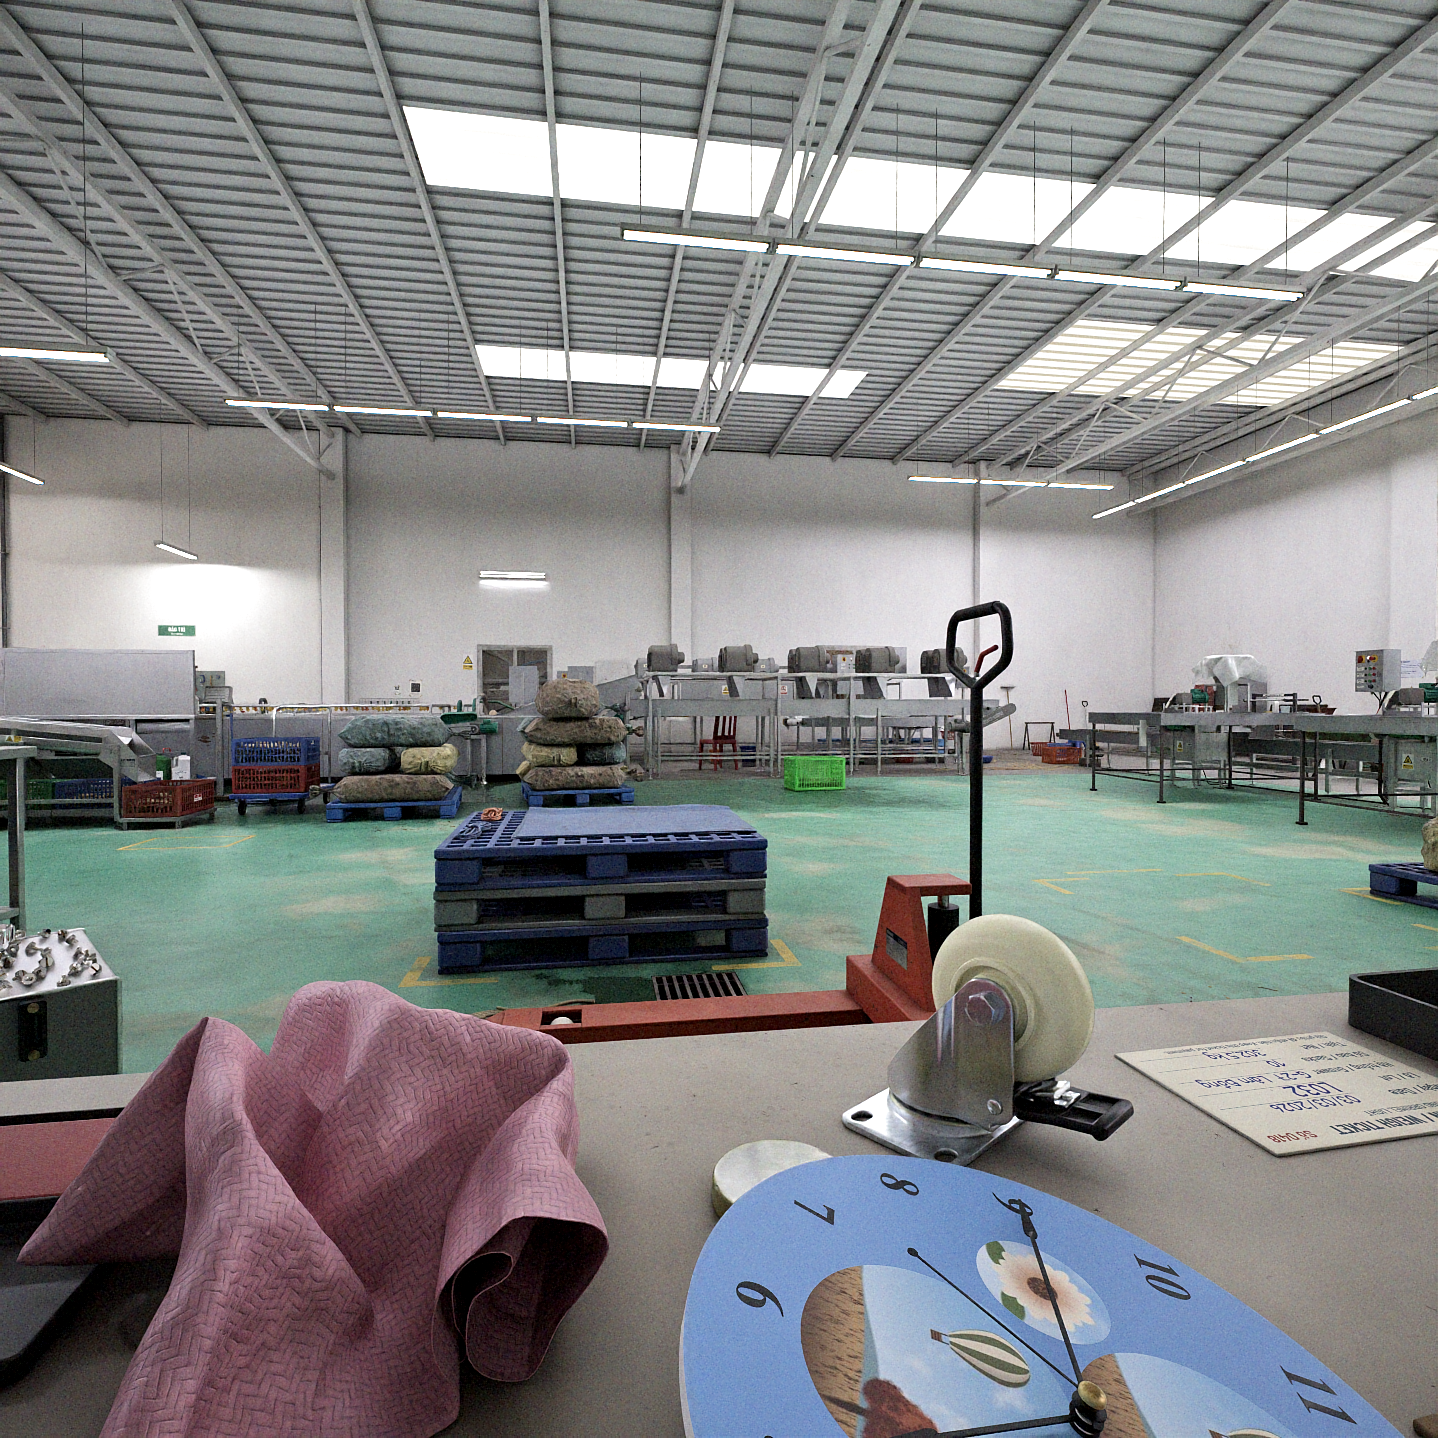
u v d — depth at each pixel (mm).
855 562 16257
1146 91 6599
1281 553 14144
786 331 10759
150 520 14170
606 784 7574
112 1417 174
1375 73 6291
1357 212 8224
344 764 6637
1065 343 11082
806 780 8799
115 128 6972
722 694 13422
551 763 7504
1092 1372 210
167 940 3222
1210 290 7178
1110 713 8444
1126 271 6963
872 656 10848
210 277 9390
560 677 12682
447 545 14982
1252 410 13757
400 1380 236
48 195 7933
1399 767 6798
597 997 2590
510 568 15173
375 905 3783
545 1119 273
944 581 16571
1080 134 7076
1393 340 11115
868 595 16314
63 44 6121
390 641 14851
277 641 14539
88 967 1253
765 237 6450
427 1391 233
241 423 14291
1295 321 10563
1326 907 3731
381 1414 222
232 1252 204
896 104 6740
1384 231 8186
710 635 15808
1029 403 13429
